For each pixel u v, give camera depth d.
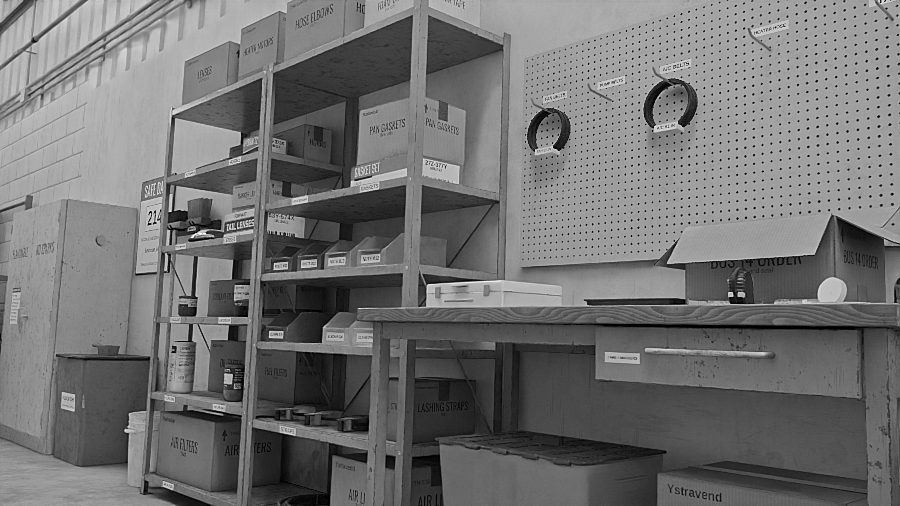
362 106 3.701
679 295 2.404
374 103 3.635
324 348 2.930
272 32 3.588
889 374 1.362
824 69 2.128
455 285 2.309
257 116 4.104
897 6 2.010
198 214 4.627
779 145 2.197
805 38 2.175
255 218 3.391
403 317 2.243
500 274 2.914
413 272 2.623
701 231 1.884
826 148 2.103
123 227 5.450
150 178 5.422
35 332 5.299
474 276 2.825
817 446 2.068
